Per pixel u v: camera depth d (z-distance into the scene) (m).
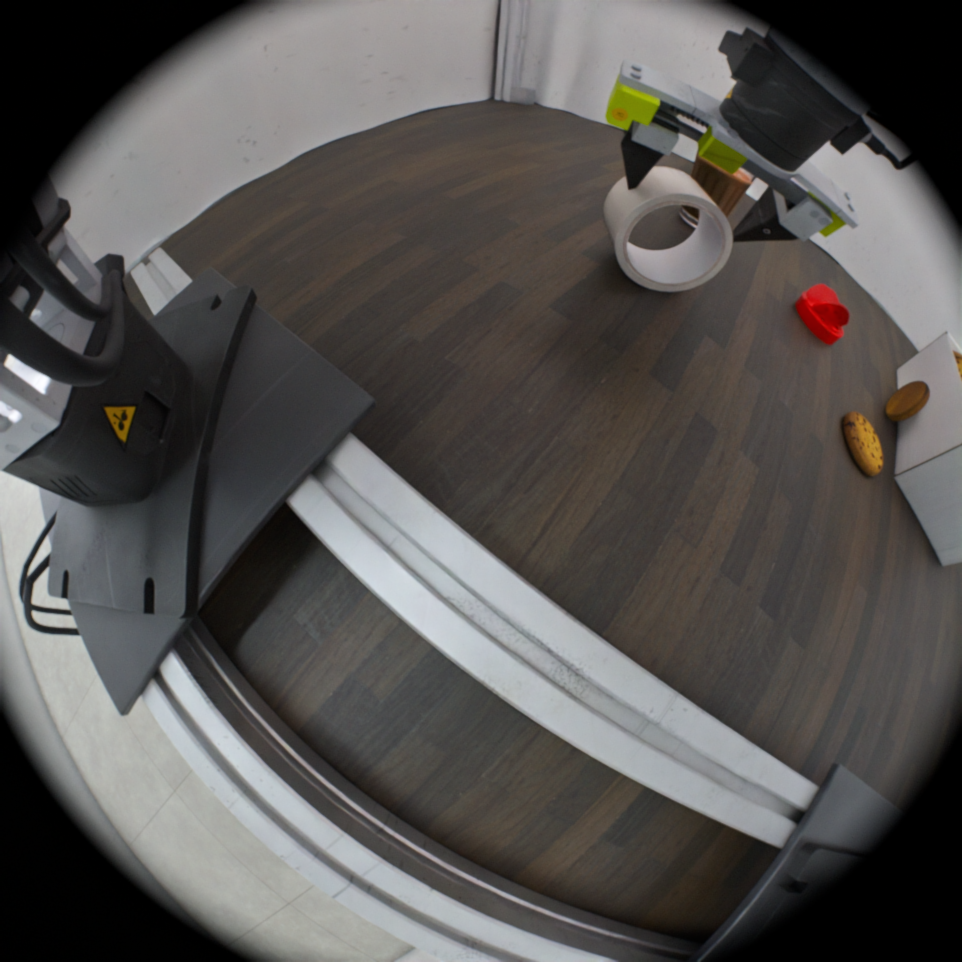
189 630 0.131
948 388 0.161
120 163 0.162
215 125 0.219
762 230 0.155
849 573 0.173
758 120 0.077
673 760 0.105
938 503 0.165
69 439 0.067
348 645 0.153
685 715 0.111
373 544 0.130
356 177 0.303
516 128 0.388
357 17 0.200
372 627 0.157
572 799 0.129
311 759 0.122
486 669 0.117
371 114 0.364
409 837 0.110
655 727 0.115
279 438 0.136
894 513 0.193
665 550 0.176
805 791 0.090
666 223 0.294
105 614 0.101
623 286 0.243
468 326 0.218
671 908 0.095
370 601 0.161
